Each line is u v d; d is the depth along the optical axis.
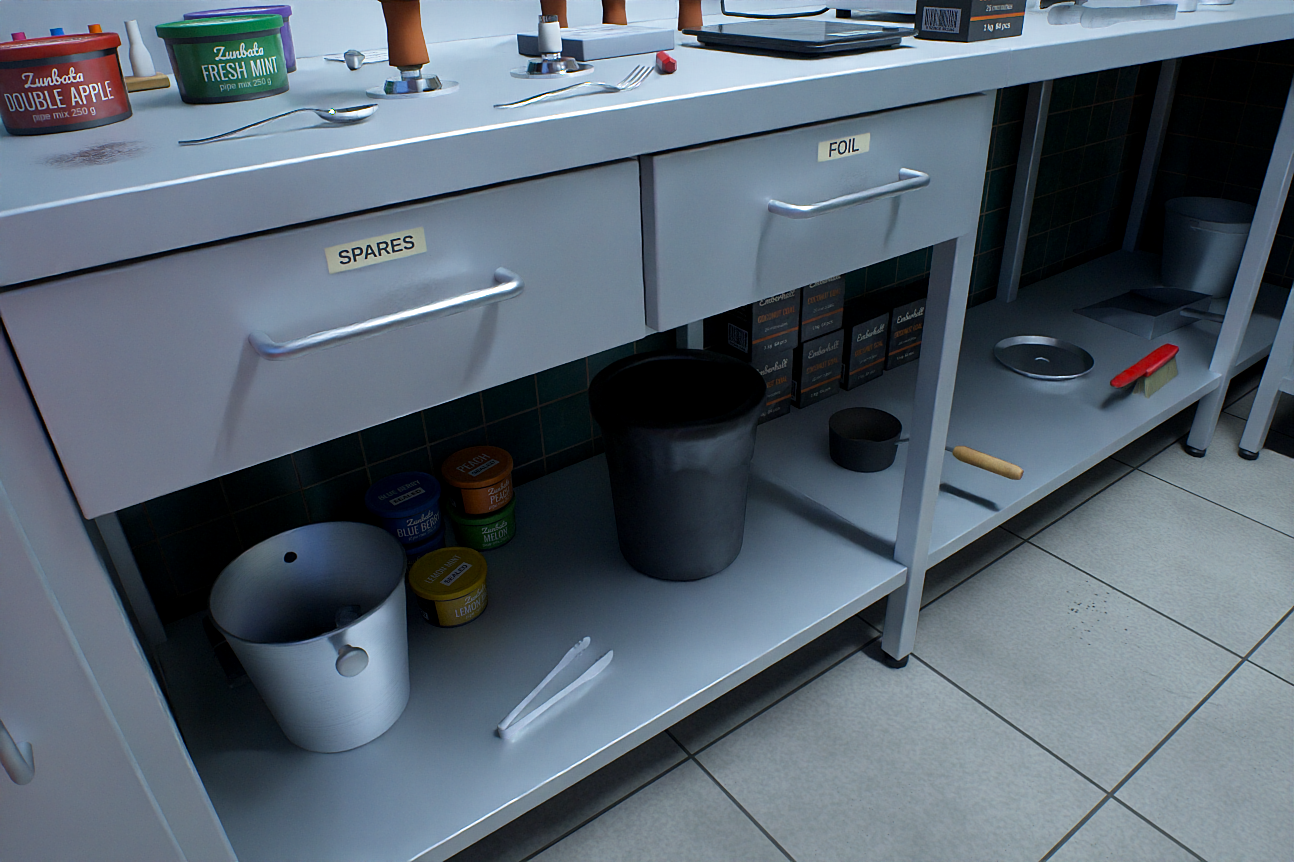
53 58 0.634
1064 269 2.345
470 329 0.662
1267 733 1.216
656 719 1.037
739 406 1.134
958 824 1.116
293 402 0.601
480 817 0.923
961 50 0.892
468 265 0.640
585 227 0.687
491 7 1.145
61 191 0.487
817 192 0.825
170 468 0.567
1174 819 1.106
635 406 1.296
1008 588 1.513
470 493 1.272
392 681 1.001
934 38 0.981
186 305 0.535
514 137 0.614
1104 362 1.820
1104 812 1.121
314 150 0.552
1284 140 1.532
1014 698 1.297
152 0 0.922
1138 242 2.417
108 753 0.616
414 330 0.634
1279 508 1.685
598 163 0.685
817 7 1.434
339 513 1.326
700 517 1.186
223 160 0.538
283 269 0.562
